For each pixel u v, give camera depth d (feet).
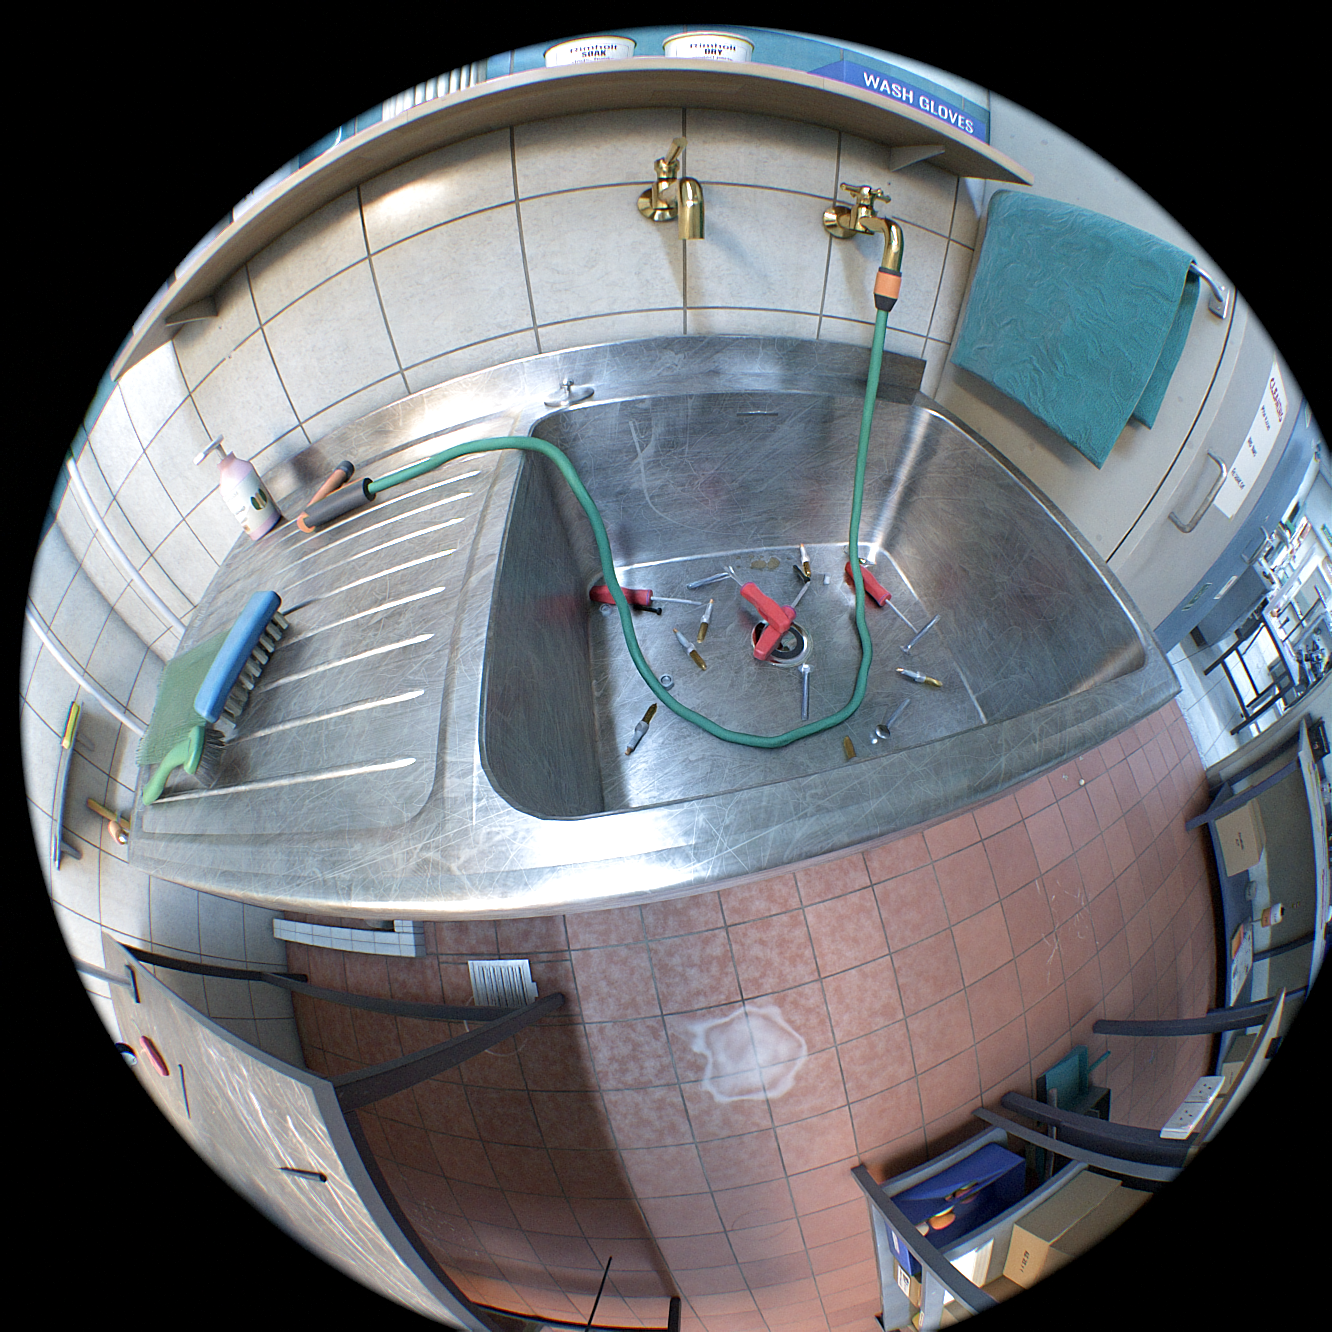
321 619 0.818
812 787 0.602
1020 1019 2.320
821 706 1.721
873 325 1.363
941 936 2.874
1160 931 2.355
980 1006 2.478
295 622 0.821
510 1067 2.295
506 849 0.548
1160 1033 1.065
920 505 1.840
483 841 0.552
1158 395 0.459
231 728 0.645
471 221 0.630
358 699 0.695
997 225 0.503
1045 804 3.419
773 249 1.012
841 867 3.246
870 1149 1.852
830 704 1.726
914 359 1.477
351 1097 0.507
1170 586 1.220
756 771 1.580
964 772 0.606
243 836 0.509
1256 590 2.599
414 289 0.809
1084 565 0.994
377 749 0.641
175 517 0.860
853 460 1.770
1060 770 3.604
